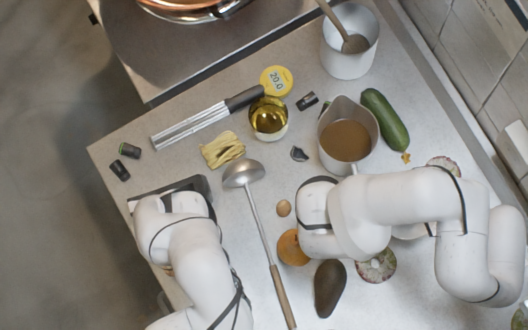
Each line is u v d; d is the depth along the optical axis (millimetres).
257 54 1939
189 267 1346
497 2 1407
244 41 2095
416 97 1906
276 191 1875
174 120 1915
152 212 1492
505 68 1528
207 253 1354
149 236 1454
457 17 1615
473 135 1799
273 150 1894
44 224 2757
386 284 1826
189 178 1831
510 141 1580
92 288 2710
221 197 1877
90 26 2888
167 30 2108
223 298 1354
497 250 1553
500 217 1566
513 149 1586
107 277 2715
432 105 1901
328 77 1923
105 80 2847
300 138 1897
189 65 2087
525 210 1756
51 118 2827
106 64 2858
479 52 1602
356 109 1778
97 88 2842
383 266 1818
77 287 2712
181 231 1437
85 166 2790
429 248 1838
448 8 1629
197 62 2088
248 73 1931
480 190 1404
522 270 1556
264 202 1871
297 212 1534
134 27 2113
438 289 1820
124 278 2713
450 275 1382
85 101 2835
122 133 1914
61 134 2815
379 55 1929
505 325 1799
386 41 1935
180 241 1408
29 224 2758
